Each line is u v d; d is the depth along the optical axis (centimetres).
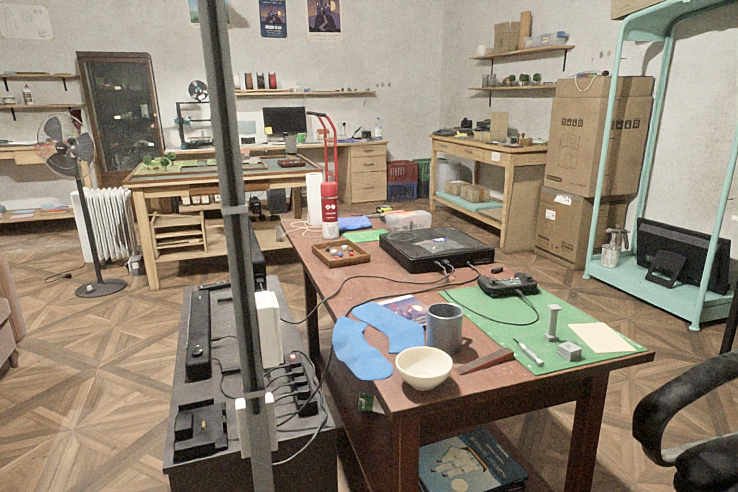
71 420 197.9
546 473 166.0
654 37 295.7
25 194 497.0
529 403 105.8
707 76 284.3
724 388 211.3
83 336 267.0
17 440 187.2
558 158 348.9
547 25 408.1
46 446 183.6
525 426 189.2
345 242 175.0
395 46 572.0
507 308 123.2
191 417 115.0
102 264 381.3
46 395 214.9
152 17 486.0
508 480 129.2
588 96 316.8
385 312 118.9
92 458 176.9
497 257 380.9
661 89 305.5
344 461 172.8
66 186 506.4
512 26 424.7
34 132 483.5
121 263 382.8
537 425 189.6
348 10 543.2
